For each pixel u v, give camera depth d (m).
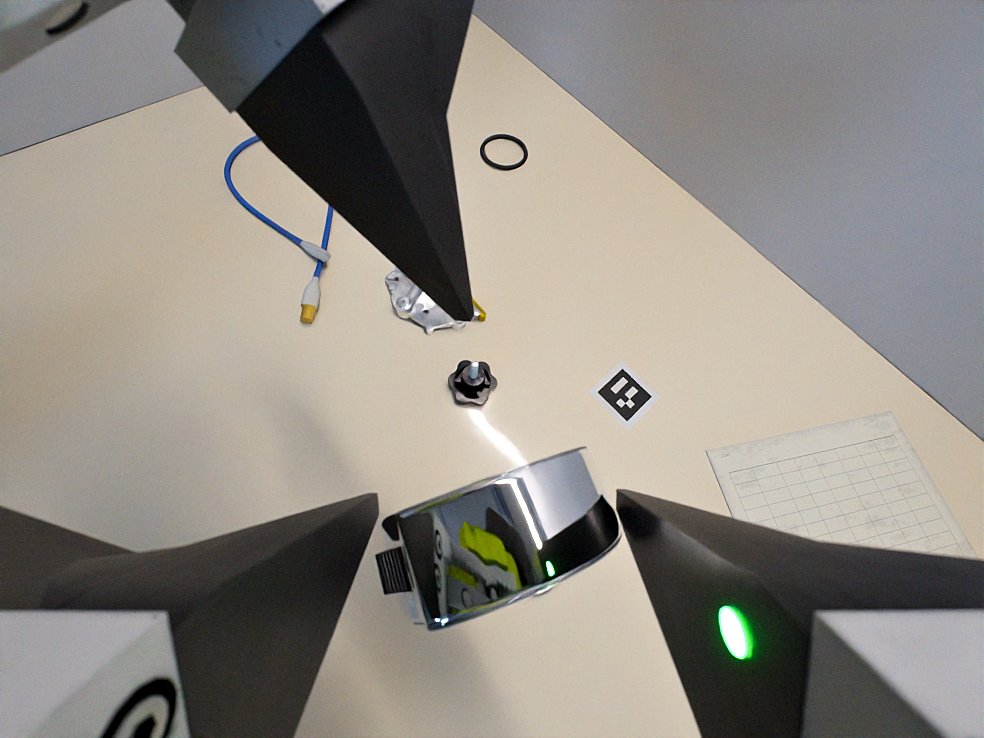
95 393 0.325
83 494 0.296
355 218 0.083
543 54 0.523
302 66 0.055
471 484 0.078
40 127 0.414
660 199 0.463
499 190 0.448
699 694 0.056
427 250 0.080
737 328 0.402
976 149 0.278
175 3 0.057
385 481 0.317
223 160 0.433
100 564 0.052
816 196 0.370
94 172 0.413
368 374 0.351
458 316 0.099
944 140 0.288
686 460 0.344
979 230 0.299
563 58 0.502
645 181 0.473
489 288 0.396
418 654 0.274
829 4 0.295
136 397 0.327
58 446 0.307
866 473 0.351
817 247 0.394
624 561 0.308
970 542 0.336
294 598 0.059
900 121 0.300
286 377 0.344
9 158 0.411
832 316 0.417
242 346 0.351
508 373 0.362
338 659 0.270
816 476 0.346
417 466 0.324
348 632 0.276
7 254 0.368
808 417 0.369
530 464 0.081
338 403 0.338
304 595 0.062
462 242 0.086
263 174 0.430
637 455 0.342
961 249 0.313
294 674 0.059
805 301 0.422
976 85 0.262
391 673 0.269
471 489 0.077
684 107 0.419
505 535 0.075
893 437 0.367
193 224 0.397
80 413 0.318
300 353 0.353
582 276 0.411
